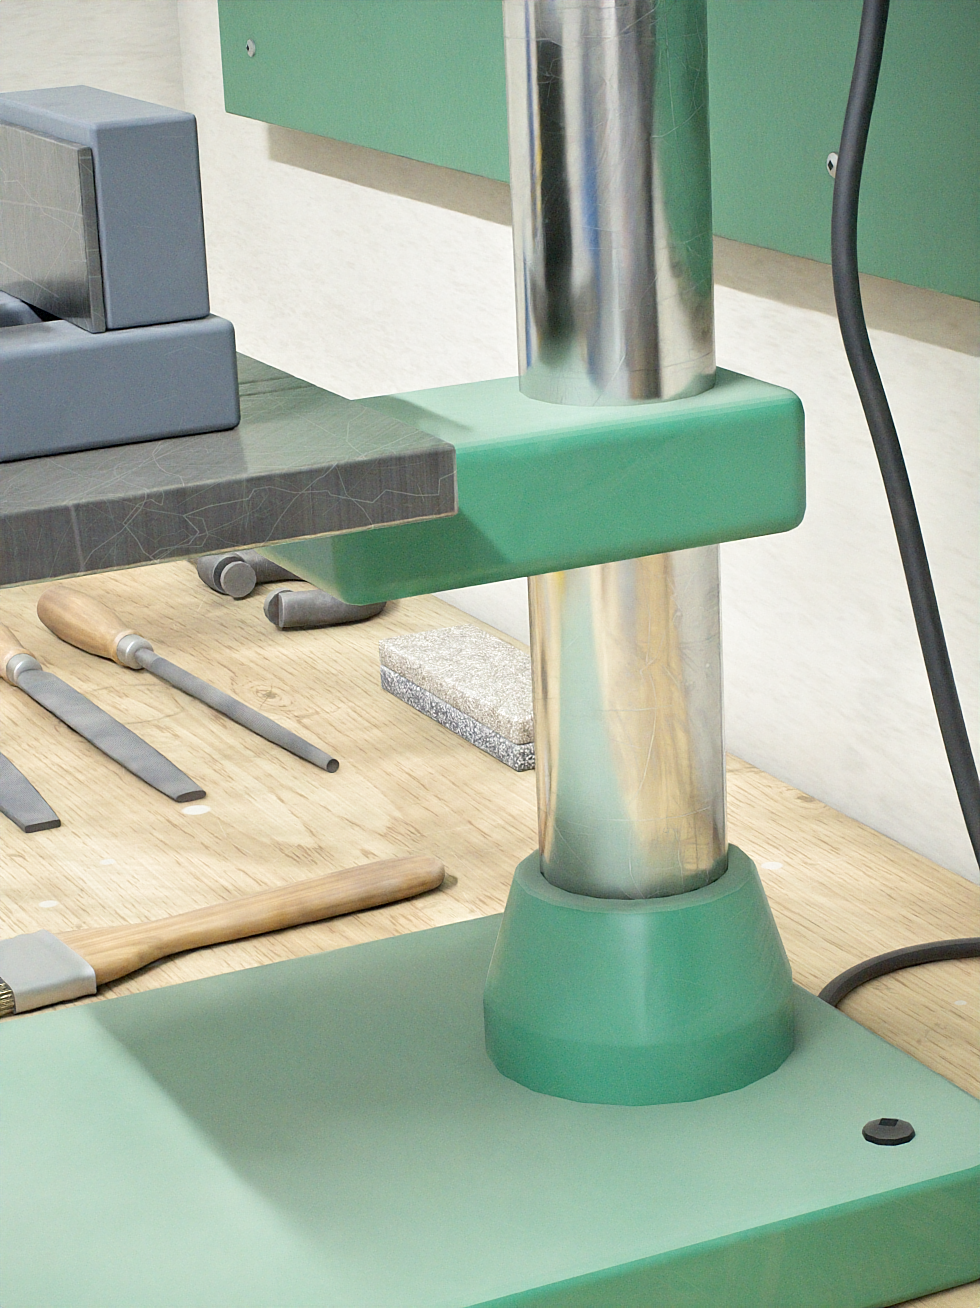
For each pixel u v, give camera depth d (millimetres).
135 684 1558
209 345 844
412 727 1473
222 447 834
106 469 816
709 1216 900
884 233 1185
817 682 1349
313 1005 1060
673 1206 907
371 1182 931
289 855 1316
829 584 1327
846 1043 1011
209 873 1299
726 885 983
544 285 929
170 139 831
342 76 1622
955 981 1156
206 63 1885
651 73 905
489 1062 1009
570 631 956
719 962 974
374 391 1735
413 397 956
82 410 833
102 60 1901
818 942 1198
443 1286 868
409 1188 926
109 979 1184
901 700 1290
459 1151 948
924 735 1279
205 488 799
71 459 829
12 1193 934
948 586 1244
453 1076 1000
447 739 1454
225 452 829
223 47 1767
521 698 1425
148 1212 919
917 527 881
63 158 832
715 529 940
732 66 1266
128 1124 977
